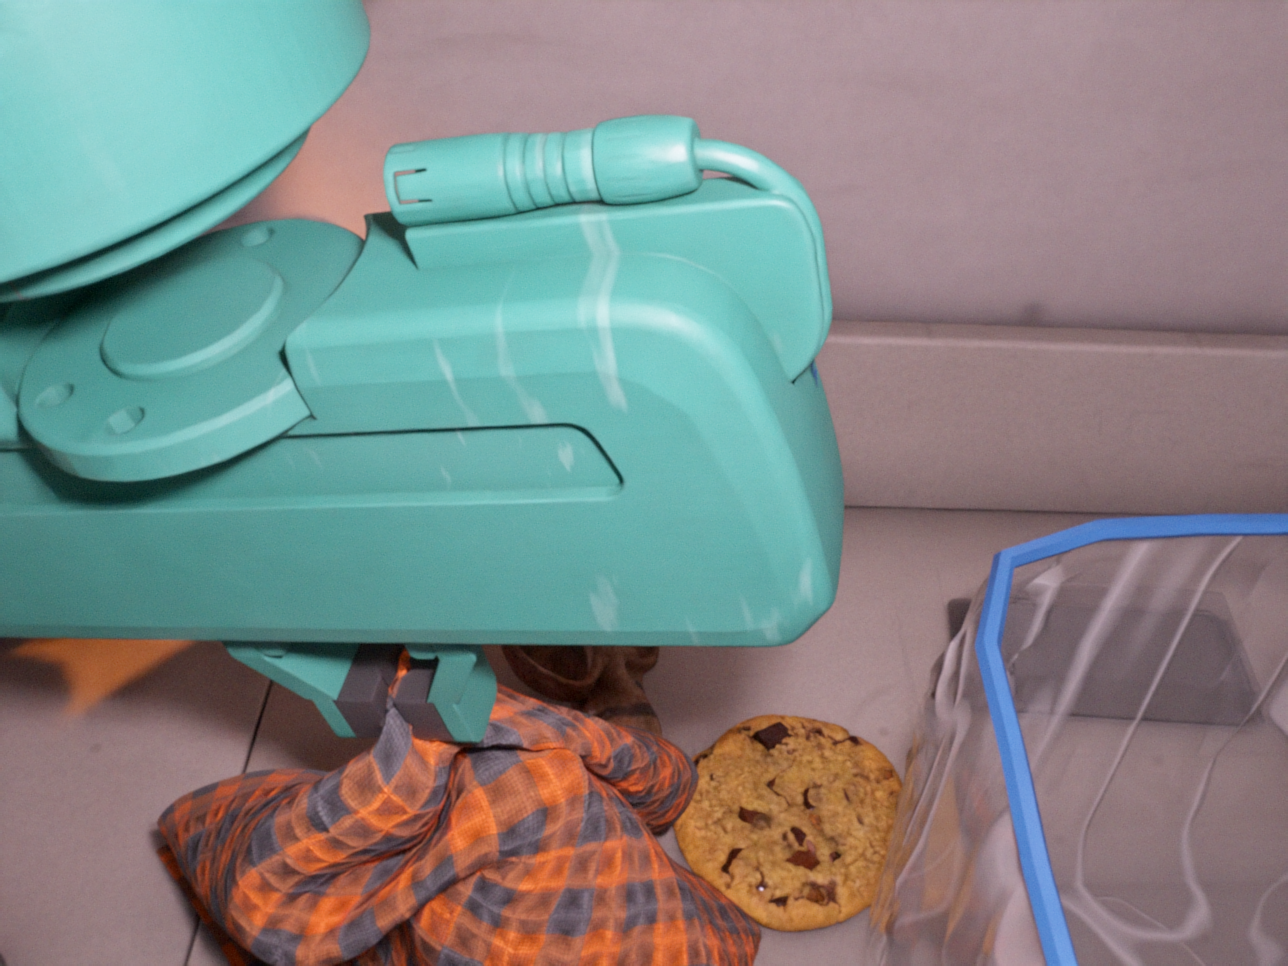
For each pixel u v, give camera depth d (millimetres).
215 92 136
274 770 326
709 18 432
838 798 434
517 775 283
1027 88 448
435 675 237
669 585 191
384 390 171
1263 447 540
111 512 204
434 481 187
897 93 451
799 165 472
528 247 166
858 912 407
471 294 164
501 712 282
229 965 391
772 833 423
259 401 172
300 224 210
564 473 181
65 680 478
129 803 436
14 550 218
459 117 459
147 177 135
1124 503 564
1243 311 515
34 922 399
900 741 468
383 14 432
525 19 433
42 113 126
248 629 222
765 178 154
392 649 260
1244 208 481
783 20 433
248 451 190
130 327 190
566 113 458
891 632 511
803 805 432
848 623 514
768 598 189
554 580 195
